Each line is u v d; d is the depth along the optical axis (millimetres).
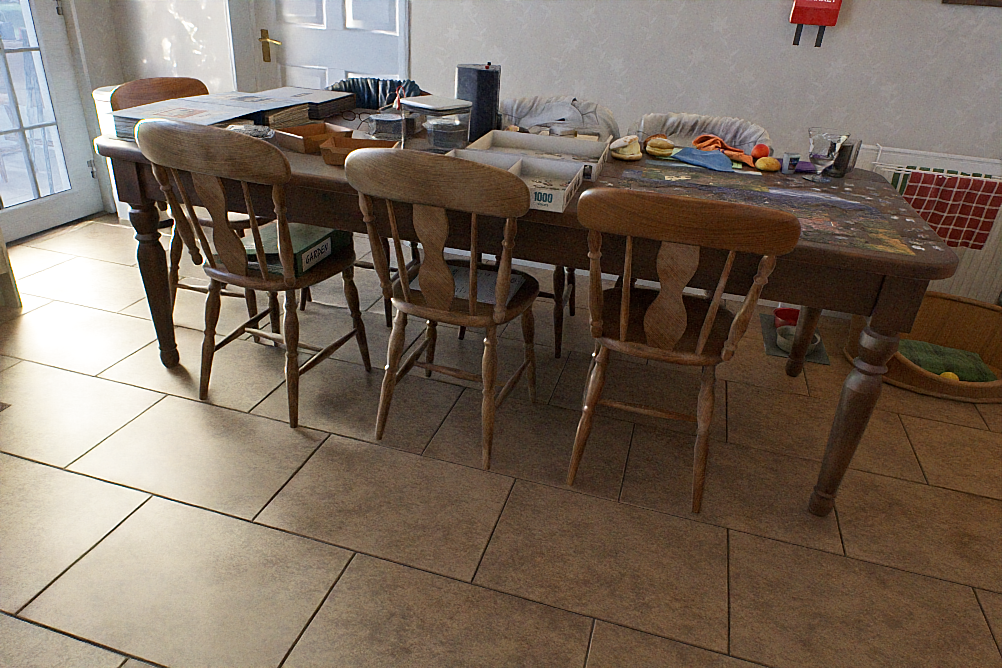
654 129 2469
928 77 2572
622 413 2223
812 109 2726
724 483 1933
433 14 2984
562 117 2518
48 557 1541
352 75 3411
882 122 2677
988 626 1542
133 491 1750
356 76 3406
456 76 2154
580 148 2126
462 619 1463
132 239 3327
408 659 1368
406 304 1816
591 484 1892
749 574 1631
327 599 1486
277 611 1450
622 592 1557
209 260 1925
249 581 1517
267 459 1898
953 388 2399
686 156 2181
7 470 1790
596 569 1614
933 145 2661
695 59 2769
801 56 2659
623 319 1647
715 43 2724
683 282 1535
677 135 2458
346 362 2402
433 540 1664
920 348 2631
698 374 2487
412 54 3085
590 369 2121
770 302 3085
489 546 1658
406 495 1803
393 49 3286
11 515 1648
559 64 2925
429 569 1581
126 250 3196
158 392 2166
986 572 1687
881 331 1565
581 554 1654
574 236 1681
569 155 2128
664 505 1833
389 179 1579
